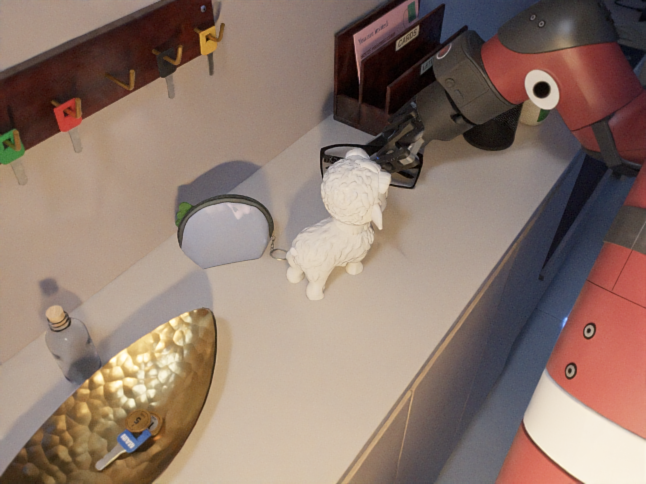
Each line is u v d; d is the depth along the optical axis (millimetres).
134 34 580
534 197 837
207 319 616
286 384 625
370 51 945
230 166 820
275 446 576
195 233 701
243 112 793
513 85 670
